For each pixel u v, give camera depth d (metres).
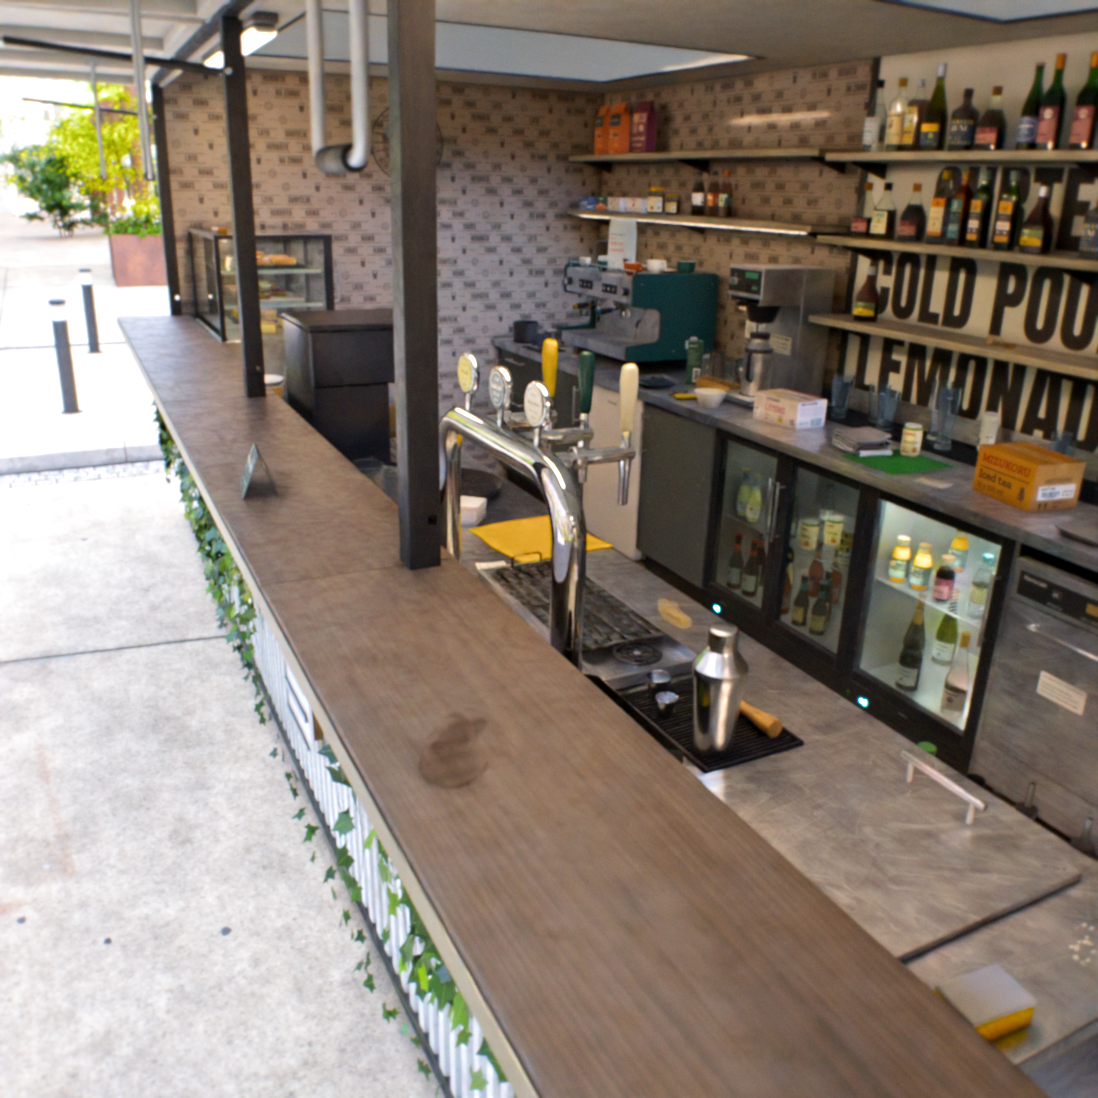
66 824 2.754
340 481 2.253
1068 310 3.224
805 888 0.967
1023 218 3.326
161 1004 2.154
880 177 3.843
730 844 1.031
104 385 8.720
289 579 1.687
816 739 1.618
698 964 0.866
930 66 3.578
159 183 4.758
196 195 4.853
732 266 4.105
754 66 4.240
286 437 2.629
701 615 2.085
